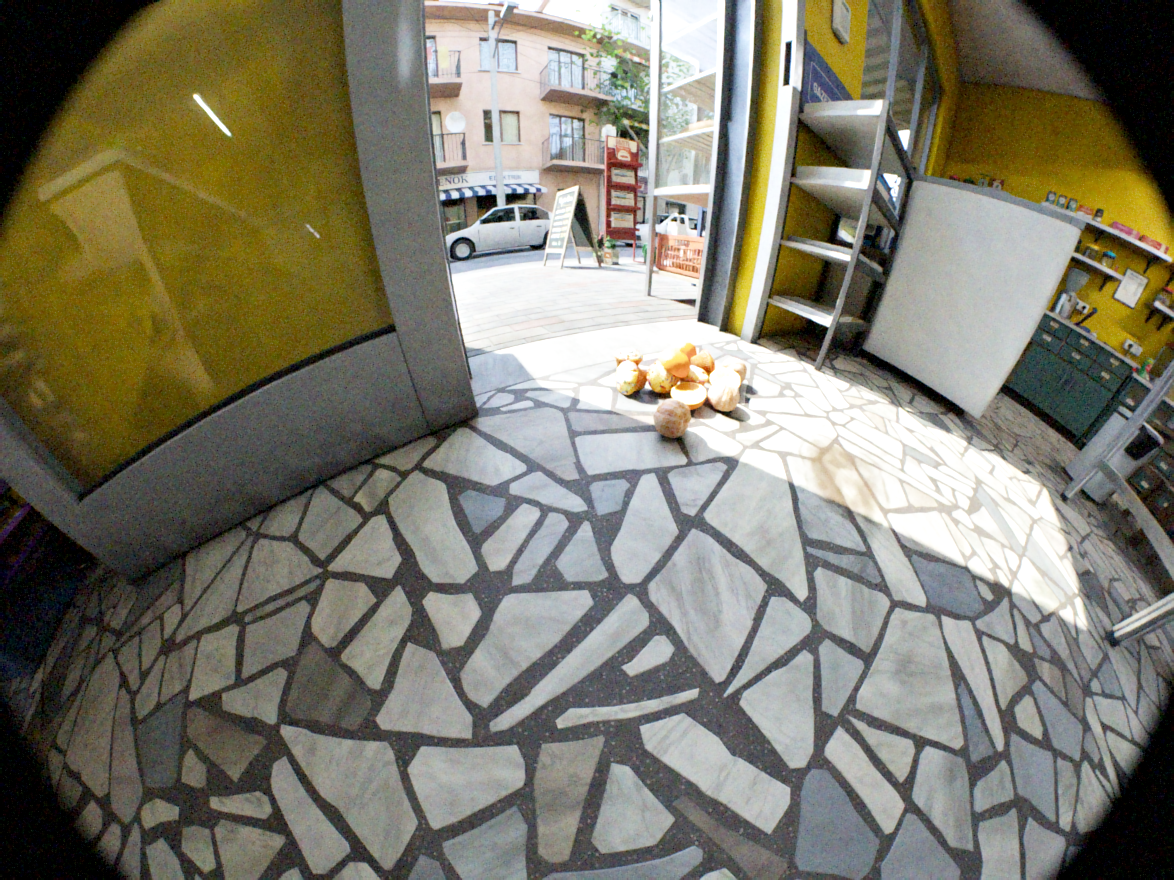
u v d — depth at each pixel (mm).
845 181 424
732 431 512
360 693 189
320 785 109
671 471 435
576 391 615
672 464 445
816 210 688
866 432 519
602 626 268
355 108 146
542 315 1096
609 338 868
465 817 123
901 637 200
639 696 213
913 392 744
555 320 1032
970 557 245
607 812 134
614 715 200
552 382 646
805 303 789
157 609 159
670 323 1021
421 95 174
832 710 168
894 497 367
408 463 451
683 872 87
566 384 638
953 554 259
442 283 365
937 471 410
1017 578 182
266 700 150
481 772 155
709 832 111
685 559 323
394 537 341
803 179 510
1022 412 827
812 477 416
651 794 144
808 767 135
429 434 512
